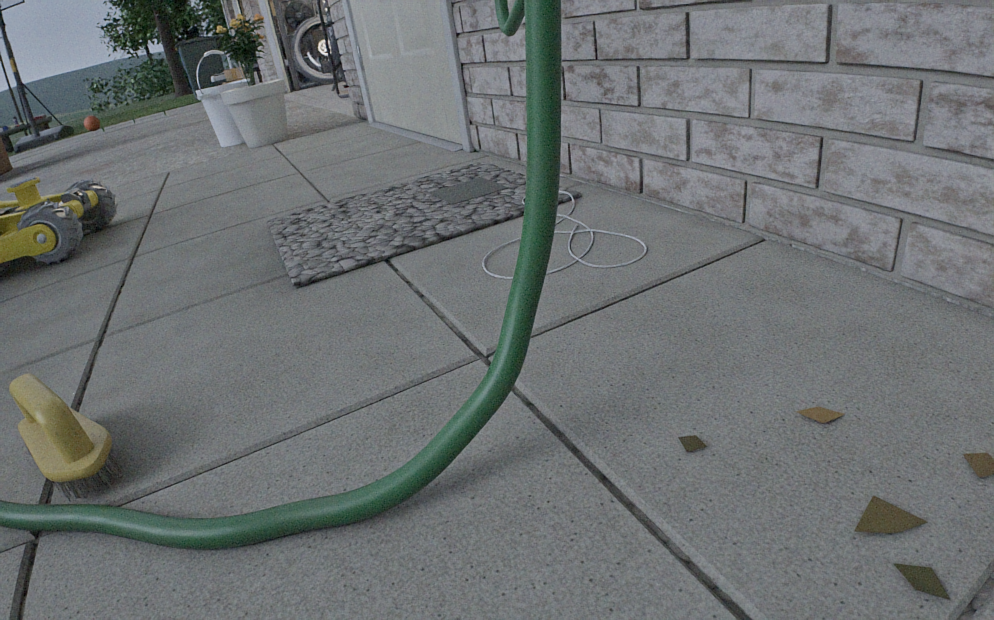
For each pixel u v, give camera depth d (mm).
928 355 424
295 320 662
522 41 1017
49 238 1055
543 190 320
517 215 876
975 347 421
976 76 403
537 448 403
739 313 529
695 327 519
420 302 655
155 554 358
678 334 512
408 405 474
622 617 280
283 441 454
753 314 523
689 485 353
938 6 404
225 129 2286
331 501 354
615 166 894
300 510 354
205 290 802
